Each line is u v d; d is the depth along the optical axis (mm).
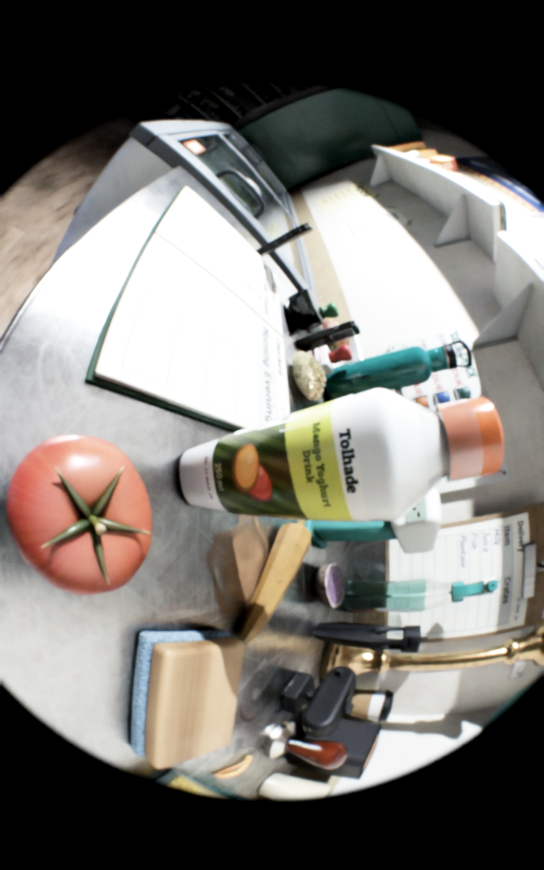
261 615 158
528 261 177
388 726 219
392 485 76
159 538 127
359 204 723
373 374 388
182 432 160
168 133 169
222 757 84
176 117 1162
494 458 65
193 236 186
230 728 85
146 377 131
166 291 152
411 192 572
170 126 169
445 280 455
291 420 106
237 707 124
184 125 206
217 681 96
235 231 265
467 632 239
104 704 57
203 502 136
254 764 99
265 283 305
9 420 68
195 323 174
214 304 199
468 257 415
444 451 77
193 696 80
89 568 56
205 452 133
